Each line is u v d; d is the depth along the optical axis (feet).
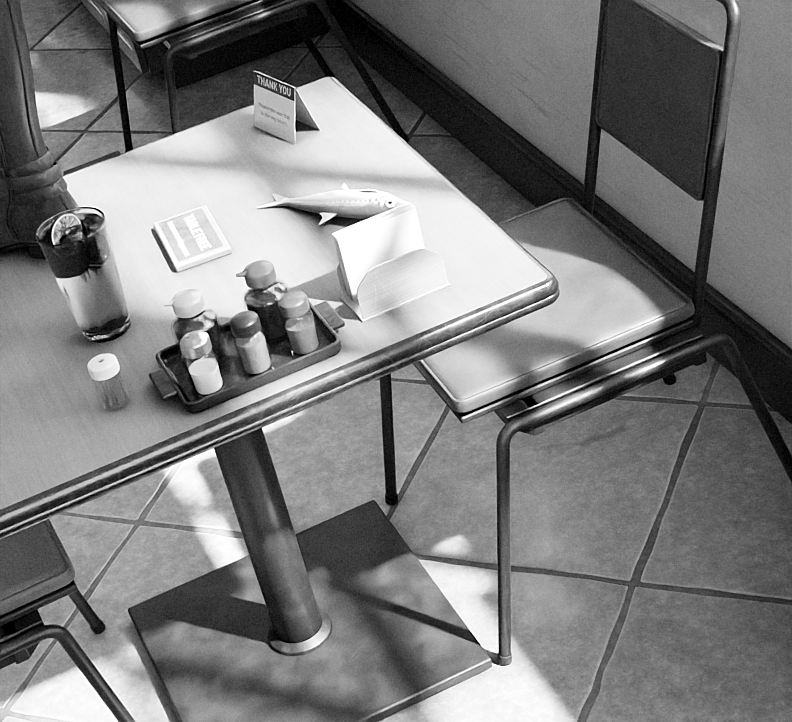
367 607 8.764
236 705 8.389
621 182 10.408
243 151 8.150
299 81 14.163
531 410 7.699
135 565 9.538
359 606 8.783
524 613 8.615
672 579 8.598
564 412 7.785
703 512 8.950
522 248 6.958
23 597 7.162
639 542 8.864
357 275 6.807
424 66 12.882
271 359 6.642
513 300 6.685
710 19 8.557
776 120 8.342
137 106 14.407
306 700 8.320
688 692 7.978
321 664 8.499
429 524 9.314
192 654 8.745
